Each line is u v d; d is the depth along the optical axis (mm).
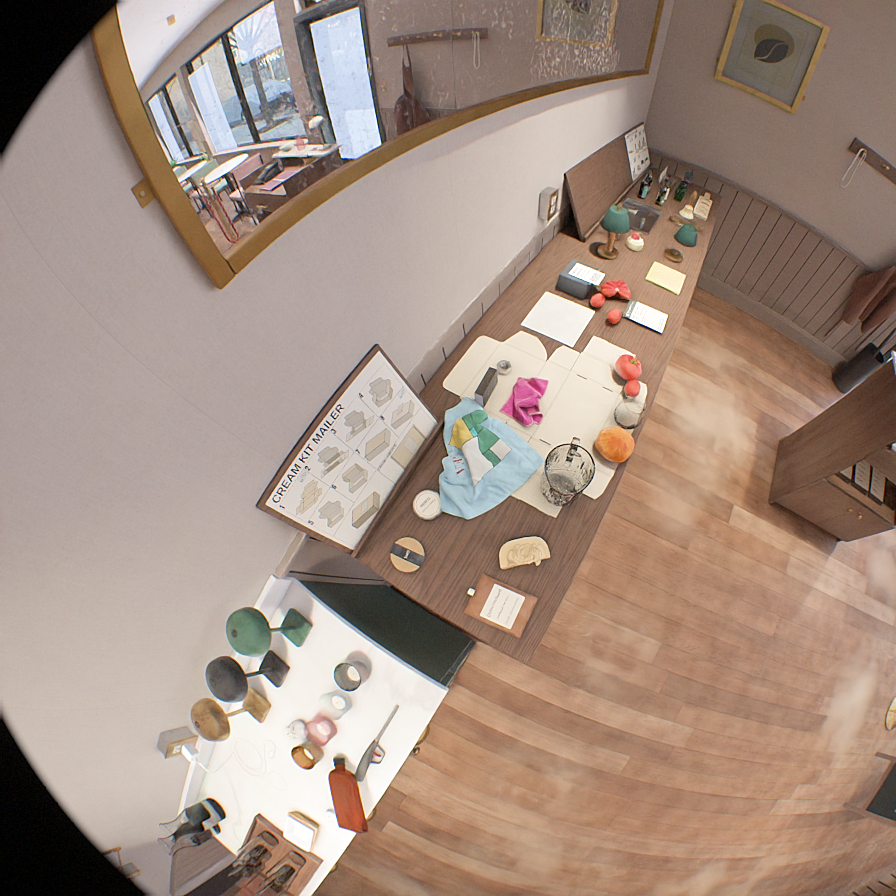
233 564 542
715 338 2341
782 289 2157
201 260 270
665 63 1228
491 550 859
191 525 415
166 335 281
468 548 857
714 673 1436
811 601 1587
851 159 1092
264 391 496
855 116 854
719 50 996
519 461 939
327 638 693
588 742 1286
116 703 199
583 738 1296
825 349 2289
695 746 1259
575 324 1174
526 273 1272
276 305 442
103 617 220
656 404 2068
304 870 316
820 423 1591
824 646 1461
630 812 1091
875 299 1641
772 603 1590
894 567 1655
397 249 639
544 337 1142
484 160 704
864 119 828
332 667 663
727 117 1361
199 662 460
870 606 1546
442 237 751
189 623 430
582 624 1544
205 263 278
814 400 2194
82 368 170
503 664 1445
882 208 1183
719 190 1824
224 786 411
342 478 740
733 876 744
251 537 580
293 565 759
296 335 513
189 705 416
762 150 1421
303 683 632
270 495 587
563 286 1216
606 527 1750
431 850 925
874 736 1101
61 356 135
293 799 461
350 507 776
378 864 815
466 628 774
